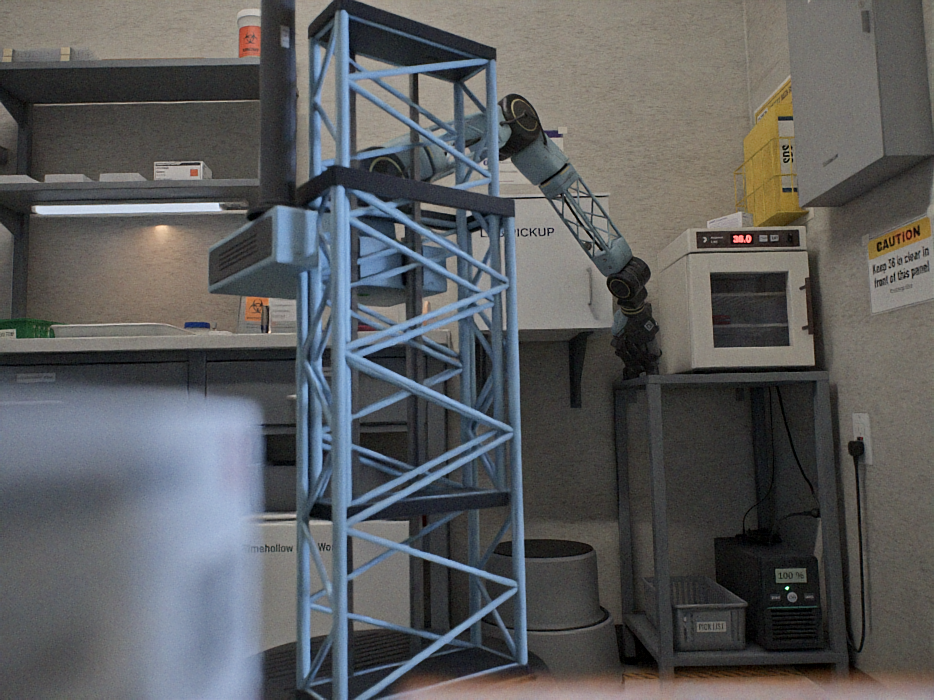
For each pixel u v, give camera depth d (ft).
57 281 7.464
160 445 0.393
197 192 6.796
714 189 7.581
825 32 5.453
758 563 5.918
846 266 5.854
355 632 4.731
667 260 6.822
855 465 5.627
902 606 5.203
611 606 7.184
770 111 6.658
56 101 7.431
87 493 0.310
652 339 6.229
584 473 7.304
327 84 7.670
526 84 7.678
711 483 7.300
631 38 7.730
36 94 7.265
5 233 7.503
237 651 0.533
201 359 5.516
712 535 7.252
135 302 7.447
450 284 7.477
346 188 3.491
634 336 6.184
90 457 0.313
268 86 3.616
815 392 6.016
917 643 5.040
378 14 3.726
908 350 5.073
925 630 4.950
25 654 0.262
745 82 7.690
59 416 0.288
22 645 0.260
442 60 4.134
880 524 5.454
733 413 7.365
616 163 7.603
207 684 0.465
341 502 3.314
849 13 5.121
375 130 7.626
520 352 7.415
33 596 0.268
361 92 3.652
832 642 5.823
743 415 7.364
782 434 7.073
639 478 7.301
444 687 0.563
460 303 3.809
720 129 7.641
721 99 7.671
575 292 6.475
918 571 5.013
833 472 5.917
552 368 7.401
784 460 7.041
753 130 7.115
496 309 4.009
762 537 6.534
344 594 3.289
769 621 5.835
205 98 7.434
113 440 0.336
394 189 3.621
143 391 5.489
